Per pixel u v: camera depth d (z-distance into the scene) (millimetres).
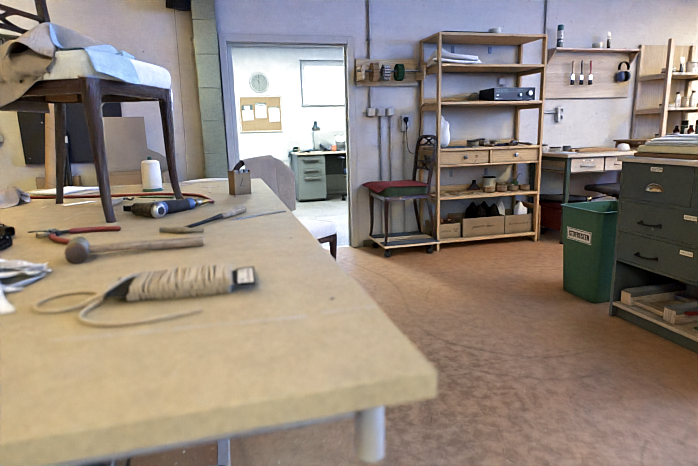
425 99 4323
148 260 971
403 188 3951
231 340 586
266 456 1611
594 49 4501
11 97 1389
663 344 2341
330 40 4017
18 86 1374
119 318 666
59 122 1762
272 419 461
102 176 1388
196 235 1198
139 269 908
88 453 422
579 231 2925
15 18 3442
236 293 757
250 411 454
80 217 1514
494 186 4545
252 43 3930
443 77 4344
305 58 7606
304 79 7716
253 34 3867
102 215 1541
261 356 542
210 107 3805
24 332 627
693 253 2183
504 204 4759
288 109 7691
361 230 4427
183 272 787
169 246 1049
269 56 7463
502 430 1714
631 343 2361
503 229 4401
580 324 2600
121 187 2365
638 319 2549
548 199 4549
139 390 477
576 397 1908
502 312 2797
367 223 4429
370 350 549
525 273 3520
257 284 799
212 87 3779
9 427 421
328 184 8097
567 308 2831
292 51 7536
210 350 560
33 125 3556
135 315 676
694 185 2156
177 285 755
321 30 3995
